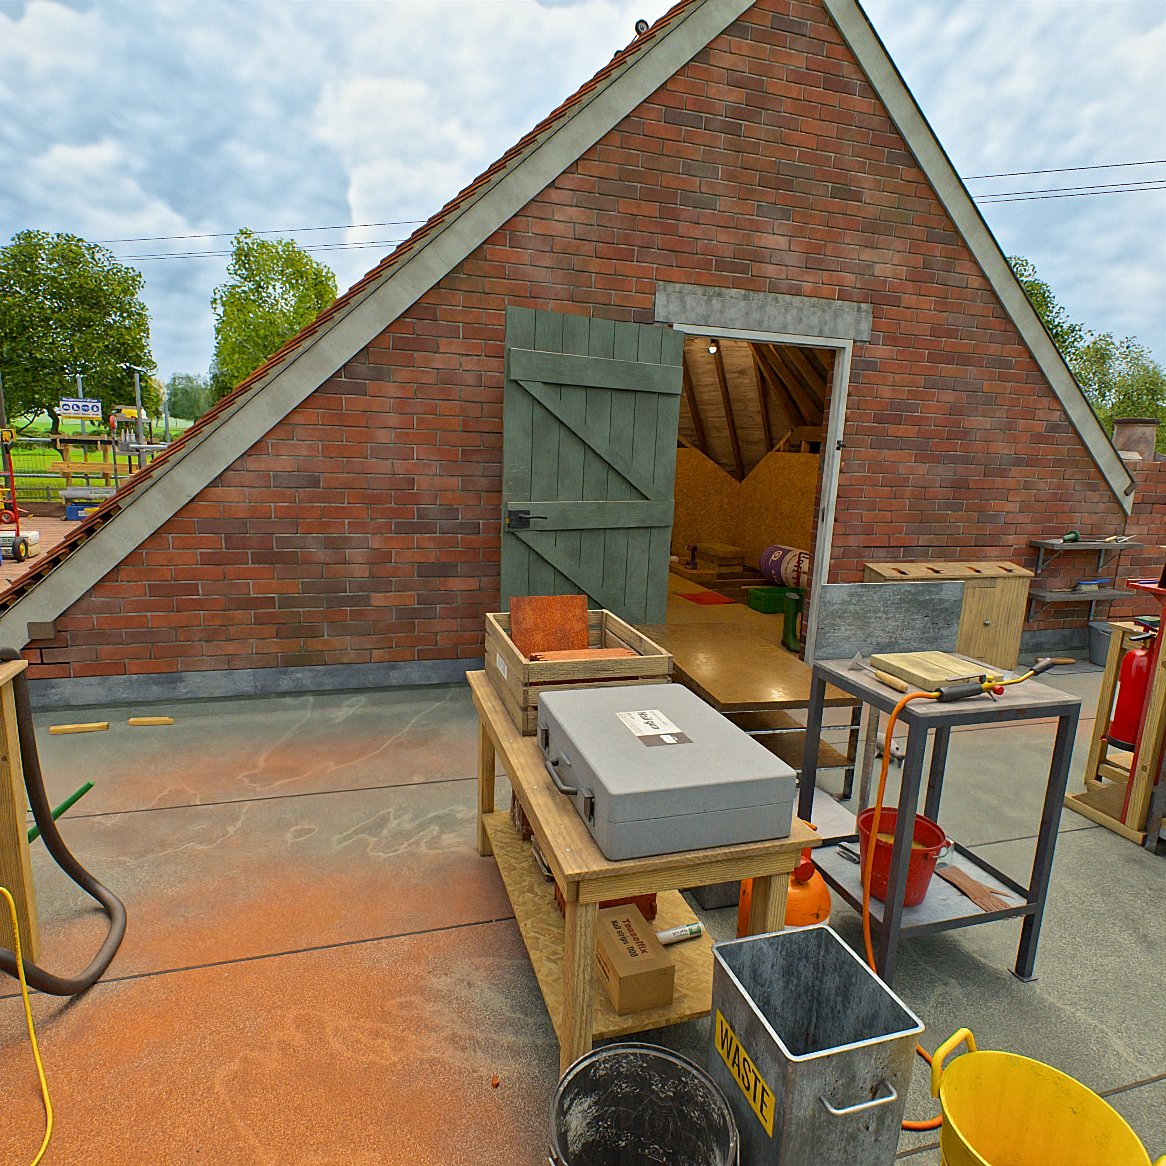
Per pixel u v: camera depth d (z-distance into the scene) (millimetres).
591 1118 1377
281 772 3029
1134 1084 1677
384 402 3600
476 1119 1526
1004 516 4882
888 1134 1248
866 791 2326
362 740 3377
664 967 1617
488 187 3519
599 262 3770
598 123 3615
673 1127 1381
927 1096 1623
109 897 2119
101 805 2711
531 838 2191
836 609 2083
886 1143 1252
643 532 3994
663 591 4147
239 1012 1781
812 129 3964
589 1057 1376
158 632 3507
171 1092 1560
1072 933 2204
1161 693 2640
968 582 4656
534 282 3701
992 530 4870
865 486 4517
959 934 2179
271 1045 1689
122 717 3500
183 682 3579
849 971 1391
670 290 3914
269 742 3316
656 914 1957
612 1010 1620
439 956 2000
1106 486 5088
